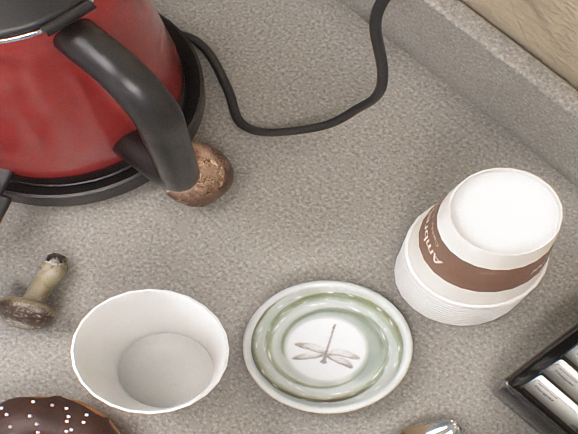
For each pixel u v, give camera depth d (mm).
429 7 679
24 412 634
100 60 531
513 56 664
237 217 720
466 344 692
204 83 751
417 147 739
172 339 686
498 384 661
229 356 688
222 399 678
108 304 608
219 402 678
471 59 694
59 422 630
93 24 545
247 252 712
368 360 679
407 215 722
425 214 640
